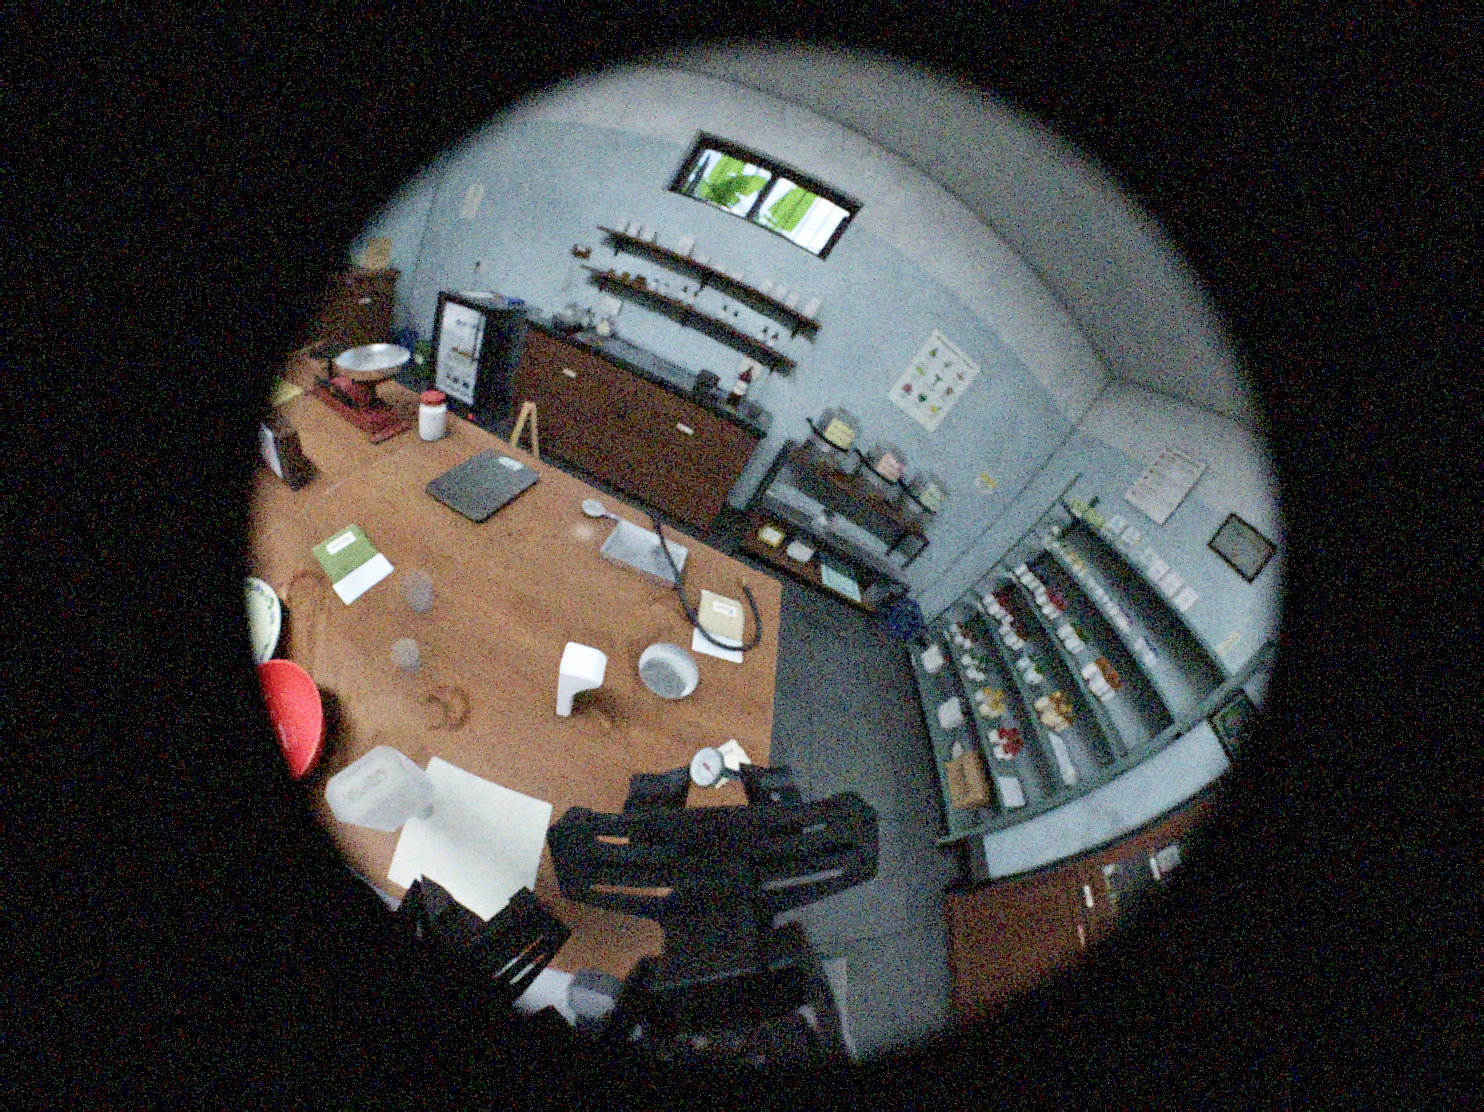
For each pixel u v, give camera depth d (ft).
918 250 4.786
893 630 8.759
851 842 0.386
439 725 0.890
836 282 5.436
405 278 4.323
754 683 1.981
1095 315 4.072
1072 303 4.397
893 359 6.248
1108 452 5.212
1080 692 4.239
